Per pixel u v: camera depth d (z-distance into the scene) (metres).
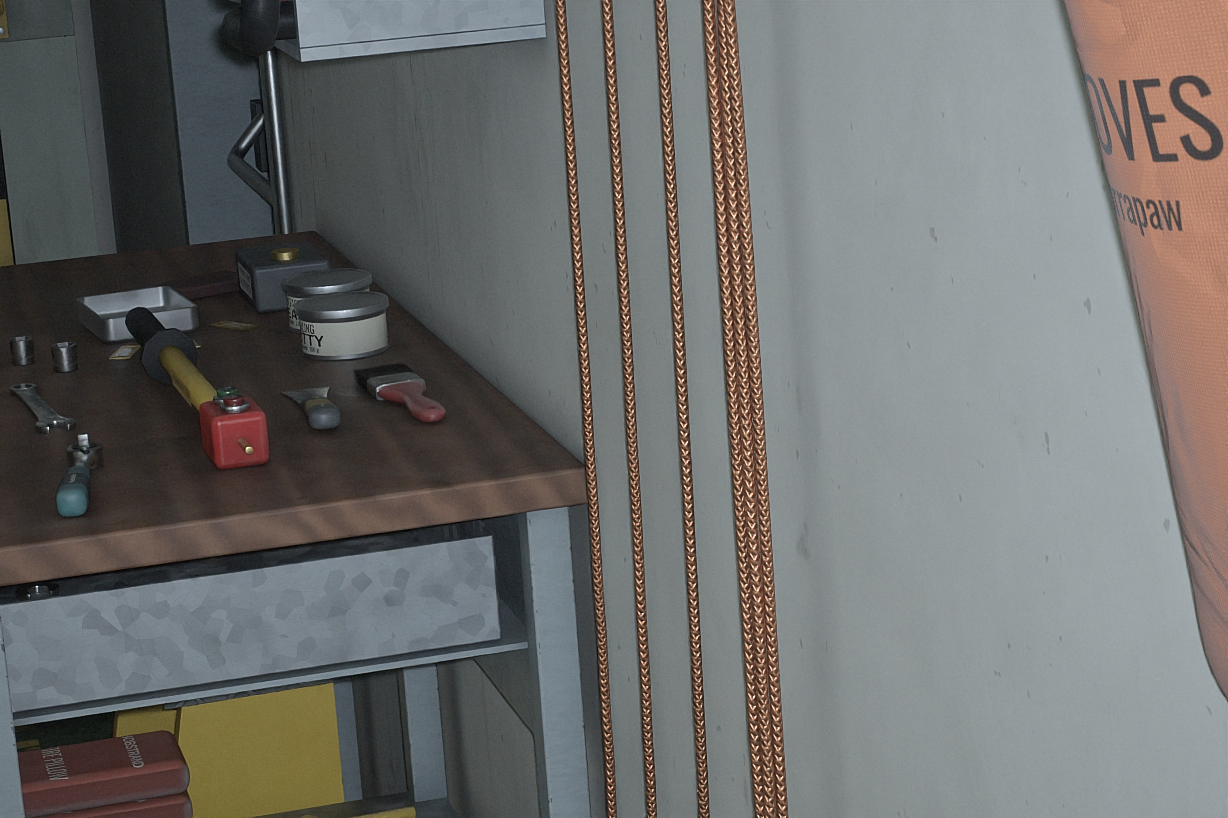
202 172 5.261
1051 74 1.602
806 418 2.080
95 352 3.298
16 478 2.779
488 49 2.872
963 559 1.821
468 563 2.742
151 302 3.488
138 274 3.733
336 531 2.630
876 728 2.020
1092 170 1.567
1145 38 1.238
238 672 2.704
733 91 2.007
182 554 2.596
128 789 3.176
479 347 3.085
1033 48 1.620
